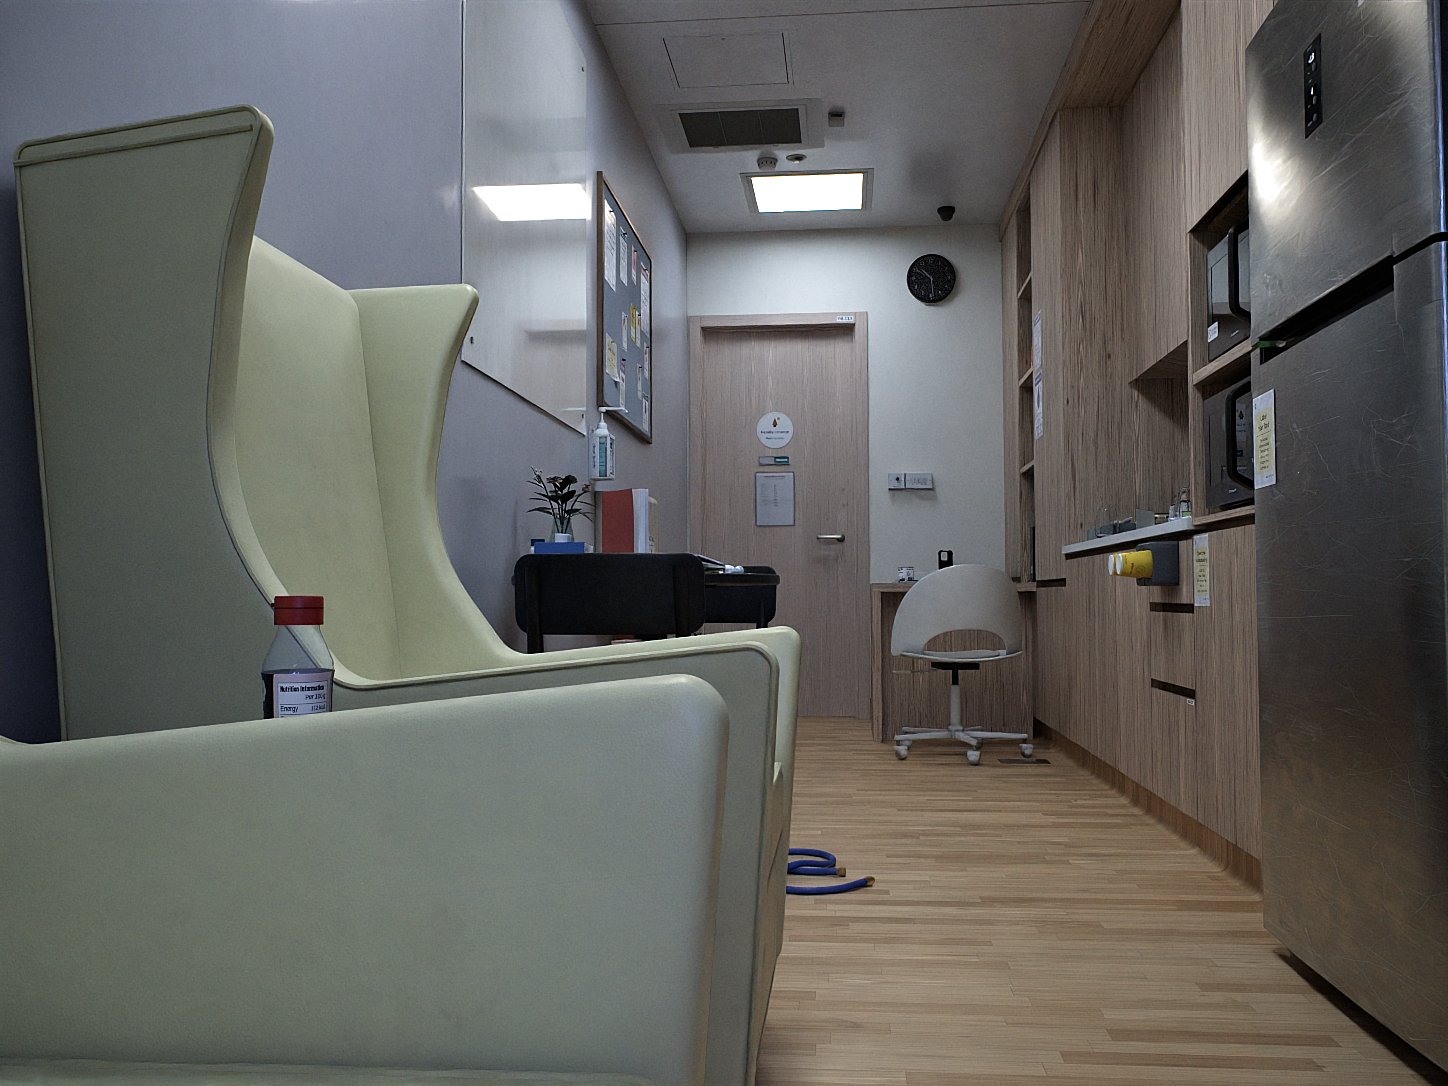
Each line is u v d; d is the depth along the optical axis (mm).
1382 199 1792
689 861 659
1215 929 2499
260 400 1494
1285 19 2173
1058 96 4934
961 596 5012
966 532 6818
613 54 4709
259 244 1594
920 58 4754
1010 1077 1735
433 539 1926
